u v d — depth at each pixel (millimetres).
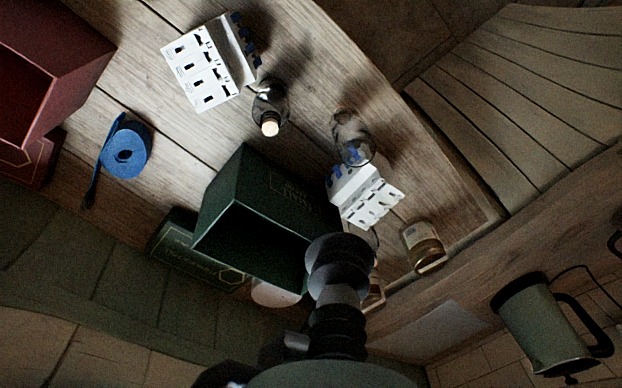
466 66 934
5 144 305
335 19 1042
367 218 380
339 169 398
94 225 453
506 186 619
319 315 77
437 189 476
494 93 781
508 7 923
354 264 90
